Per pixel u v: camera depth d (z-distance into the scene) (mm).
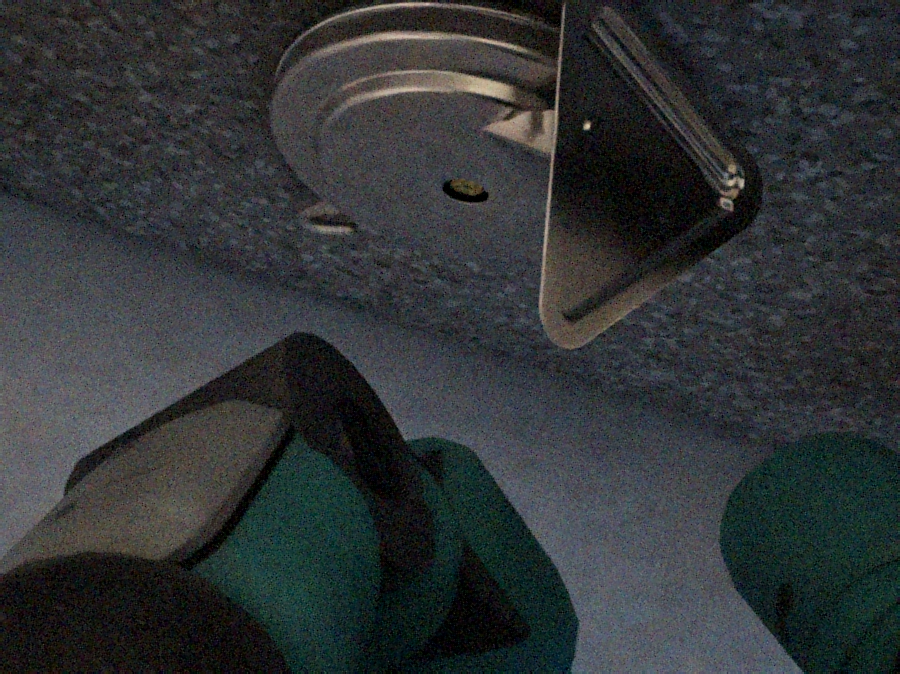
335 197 241
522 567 125
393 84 199
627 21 181
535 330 299
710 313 272
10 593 67
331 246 281
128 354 297
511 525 127
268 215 273
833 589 135
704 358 294
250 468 85
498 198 219
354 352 315
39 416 286
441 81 196
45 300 295
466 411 320
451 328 309
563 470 323
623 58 185
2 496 278
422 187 221
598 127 181
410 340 321
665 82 188
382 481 103
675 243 193
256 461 86
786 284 253
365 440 105
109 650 63
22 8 219
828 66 188
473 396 322
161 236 295
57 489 282
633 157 187
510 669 123
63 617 64
